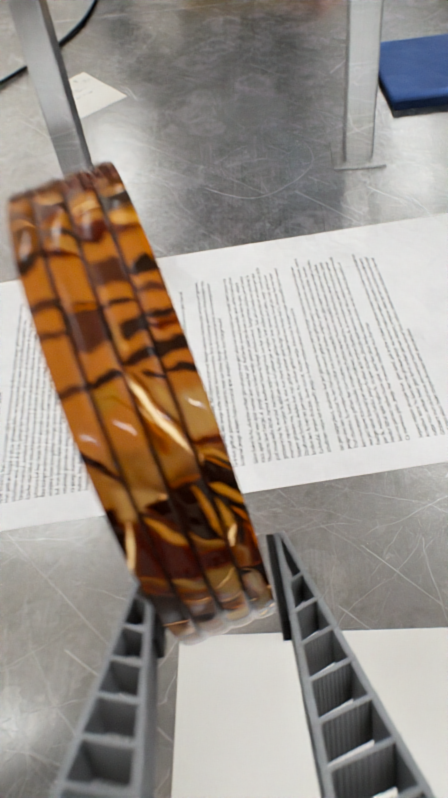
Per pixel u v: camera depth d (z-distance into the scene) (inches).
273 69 34.87
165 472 5.29
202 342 23.01
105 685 5.60
